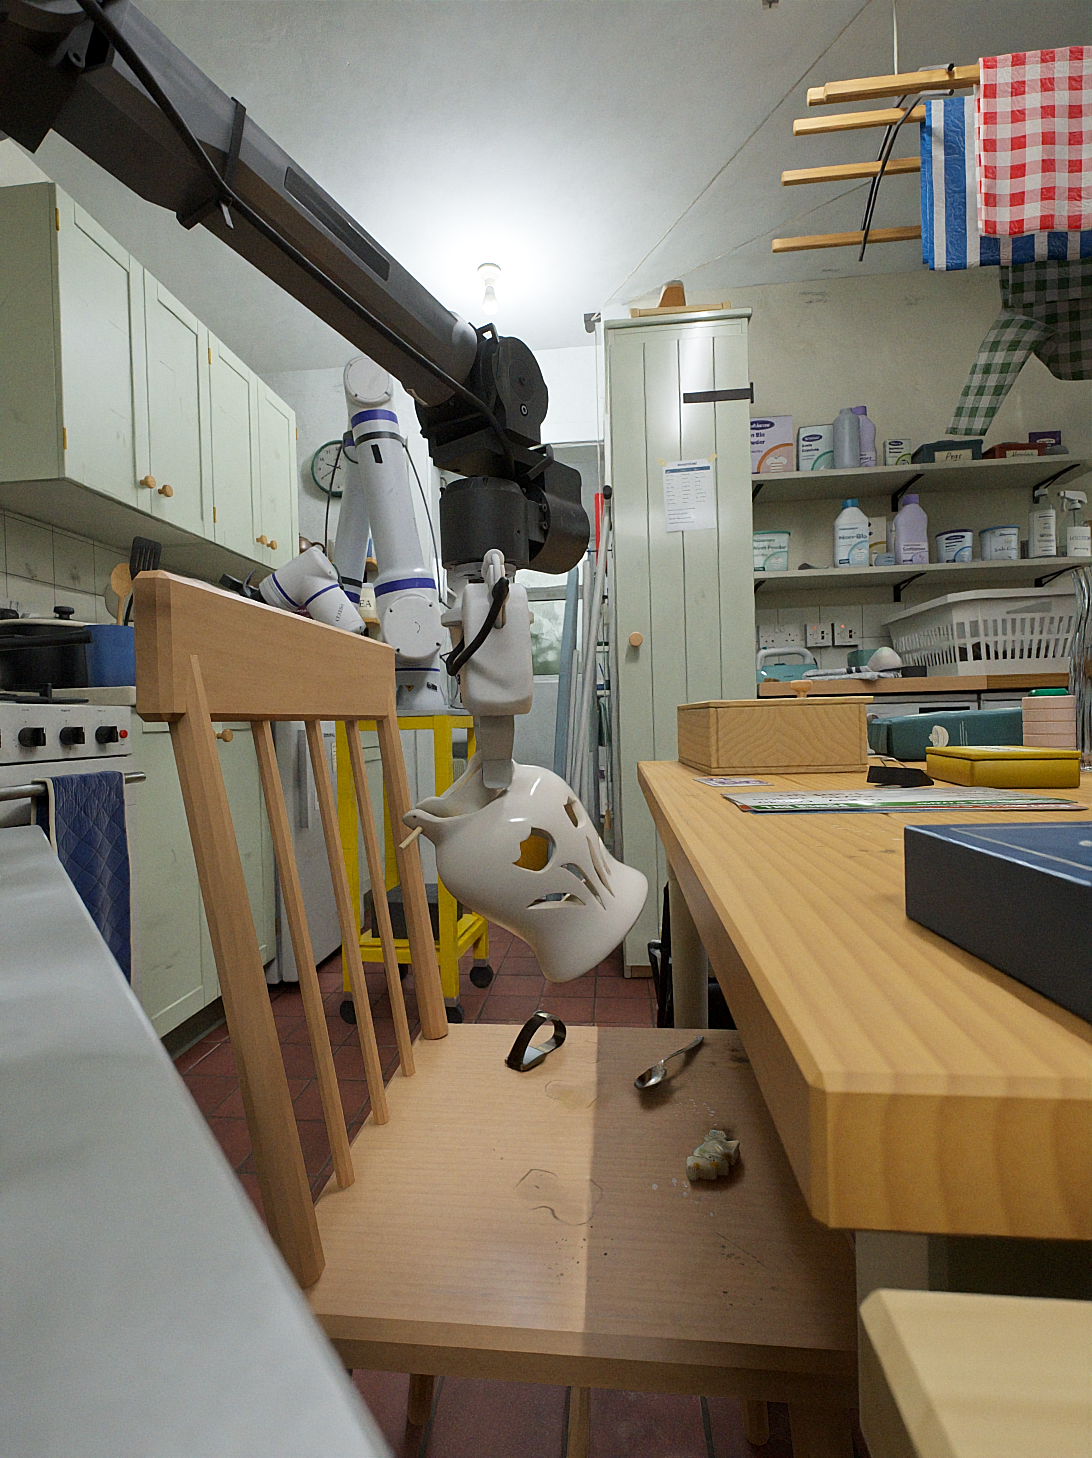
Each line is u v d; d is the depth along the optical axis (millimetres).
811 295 2544
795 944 193
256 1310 61
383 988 2044
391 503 1654
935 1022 143
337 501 3079
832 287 2535
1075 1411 82
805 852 320
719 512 2002
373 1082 593
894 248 2380
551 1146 557
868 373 2526
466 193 2080
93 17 209
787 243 1688
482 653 356
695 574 2012
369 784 2808
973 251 1443
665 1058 664
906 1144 121
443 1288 420
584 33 1604
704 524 2006
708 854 322
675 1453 732
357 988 593
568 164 1982
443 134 1869
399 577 1641
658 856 2034
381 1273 433
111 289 1761
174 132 271
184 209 308
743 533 1996
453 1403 792
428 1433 761
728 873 282
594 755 2471
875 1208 122
